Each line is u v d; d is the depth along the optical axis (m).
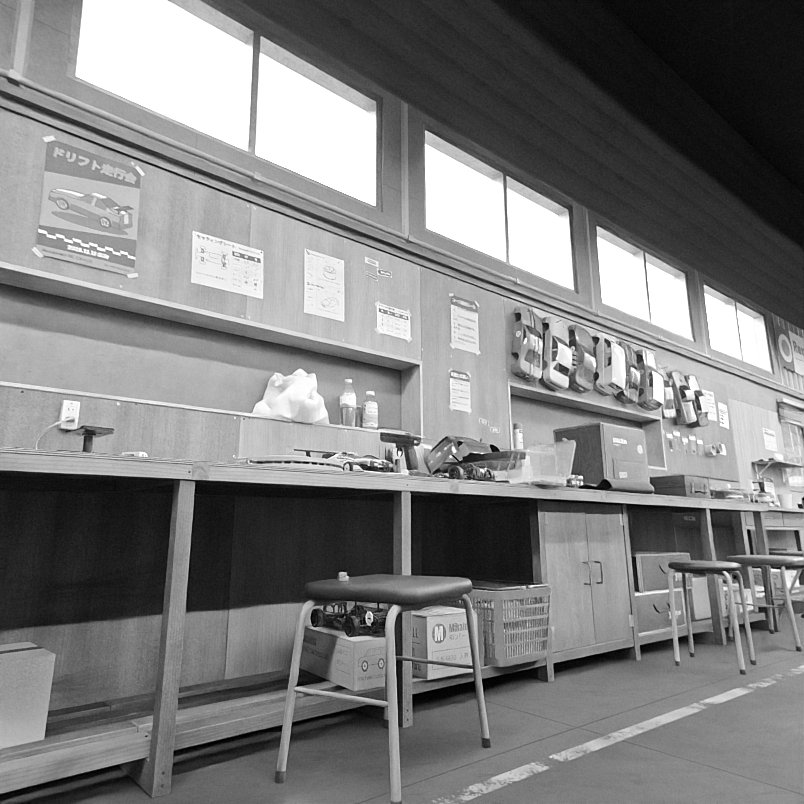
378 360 2.920
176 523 1.511
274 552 2.324
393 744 1.318
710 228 0.280
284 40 2.995
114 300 2.166
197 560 2.133
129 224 2.182
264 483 1.681
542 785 1.429
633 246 5.060
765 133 0.274
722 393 5.603
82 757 1.369
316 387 2.566
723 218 0.272
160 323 2.338
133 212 2.200
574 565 2.640
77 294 2.113
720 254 0.306
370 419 2.777
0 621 1.754
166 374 2.319
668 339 5.128
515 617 2.260
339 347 2.713
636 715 1.974
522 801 1.346
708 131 0.247
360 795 1.376
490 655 2.226
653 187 0.247
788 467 6.183
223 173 2.604
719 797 1.381
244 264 2.455
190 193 2.360
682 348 5.172
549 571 2.524
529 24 0.171
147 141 2.410
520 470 3.356
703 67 0.236
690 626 2.929
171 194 2.308
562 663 2.737
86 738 1.488
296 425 2.483
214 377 2.441
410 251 3.271
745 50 0.228
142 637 1.980
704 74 0.239
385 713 1.844
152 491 2.032
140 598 1.995
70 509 1.910
